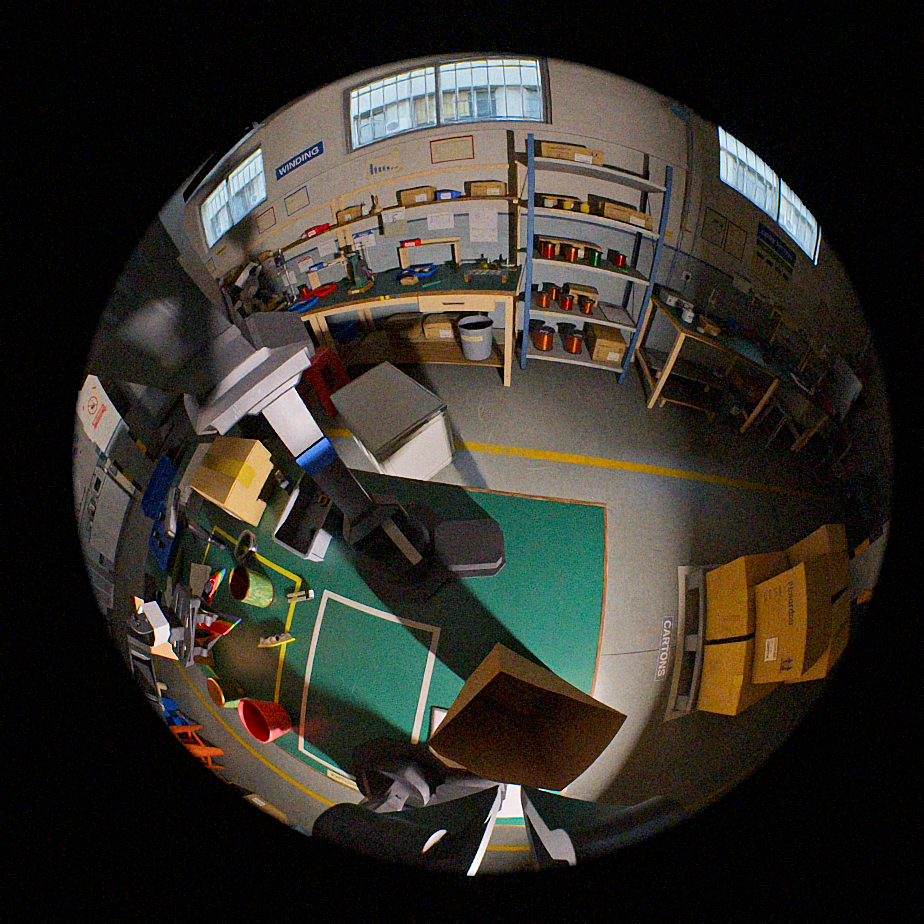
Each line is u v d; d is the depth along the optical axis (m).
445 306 1.396
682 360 1.869
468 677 0.358
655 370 2.048
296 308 1.551
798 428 1.674
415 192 1.049
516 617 0.422
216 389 0.081
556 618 0.415
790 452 1.461
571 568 0.468
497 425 1.676
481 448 1.577
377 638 0.396
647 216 0.847
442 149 0.831
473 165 0.946
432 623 0.418
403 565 0.401
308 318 1.525
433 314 2.158
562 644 0.386
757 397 1.587
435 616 0.426
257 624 0.373
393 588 0.445
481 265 1.581
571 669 0.355
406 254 1.611
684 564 1.095
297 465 0.628
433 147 0.809
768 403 1.553
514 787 0.199
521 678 0.163
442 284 1.362
